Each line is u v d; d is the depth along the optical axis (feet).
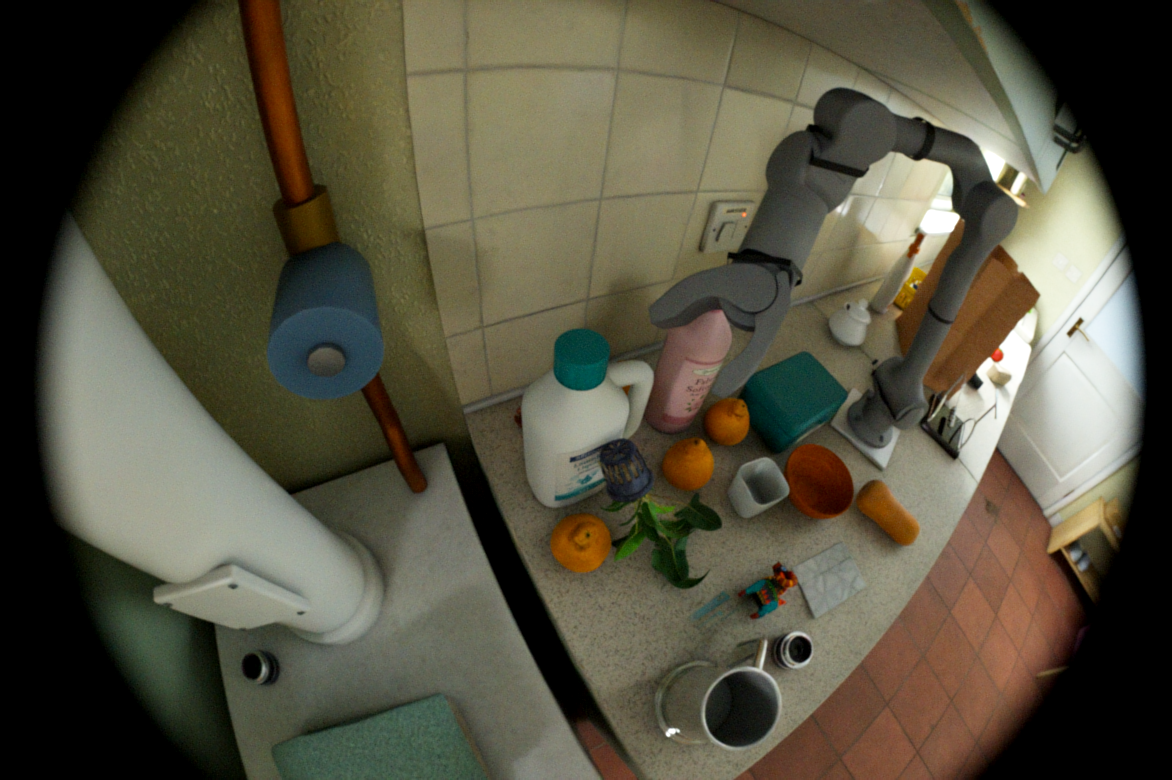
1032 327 3.897
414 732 0.856
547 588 1.402
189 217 0.689
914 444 2.040
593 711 1.756
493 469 1.714
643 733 1.059
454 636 1.335
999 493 5.183
